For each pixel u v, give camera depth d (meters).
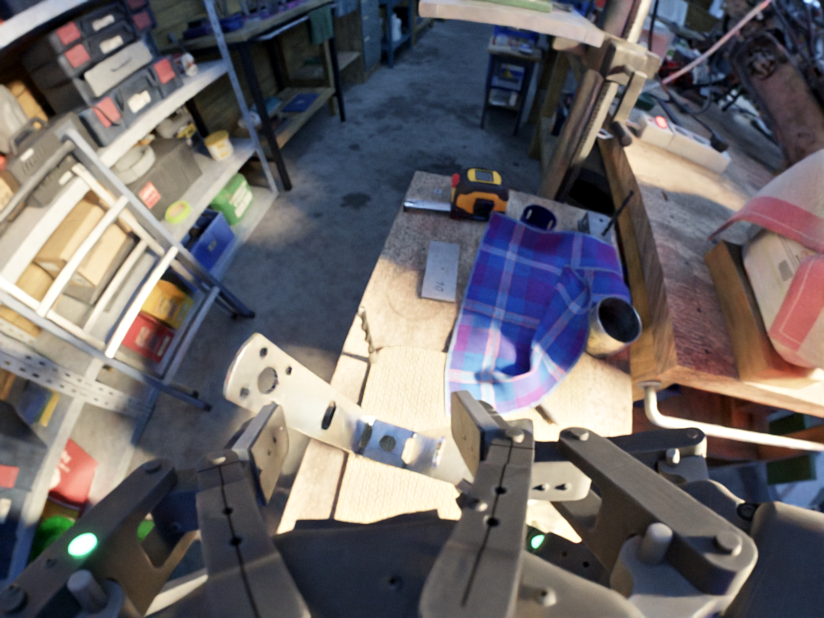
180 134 1.157
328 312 1.282
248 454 0.082
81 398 0.726
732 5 0.426
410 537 0.051
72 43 0.439
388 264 0.405
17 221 0.539
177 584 0.482
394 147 1.859
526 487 0.054
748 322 0.263
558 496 0.076
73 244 0.683
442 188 0.479
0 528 0.416
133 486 0.057
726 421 0.700
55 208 0.554
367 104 2.183
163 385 0.867
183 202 1.073
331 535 0.052
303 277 1.370
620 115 0.357
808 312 0.169
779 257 0.227
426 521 0.055
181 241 1.390
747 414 0.679
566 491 0.075
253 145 1.312
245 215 1.511
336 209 1.579
